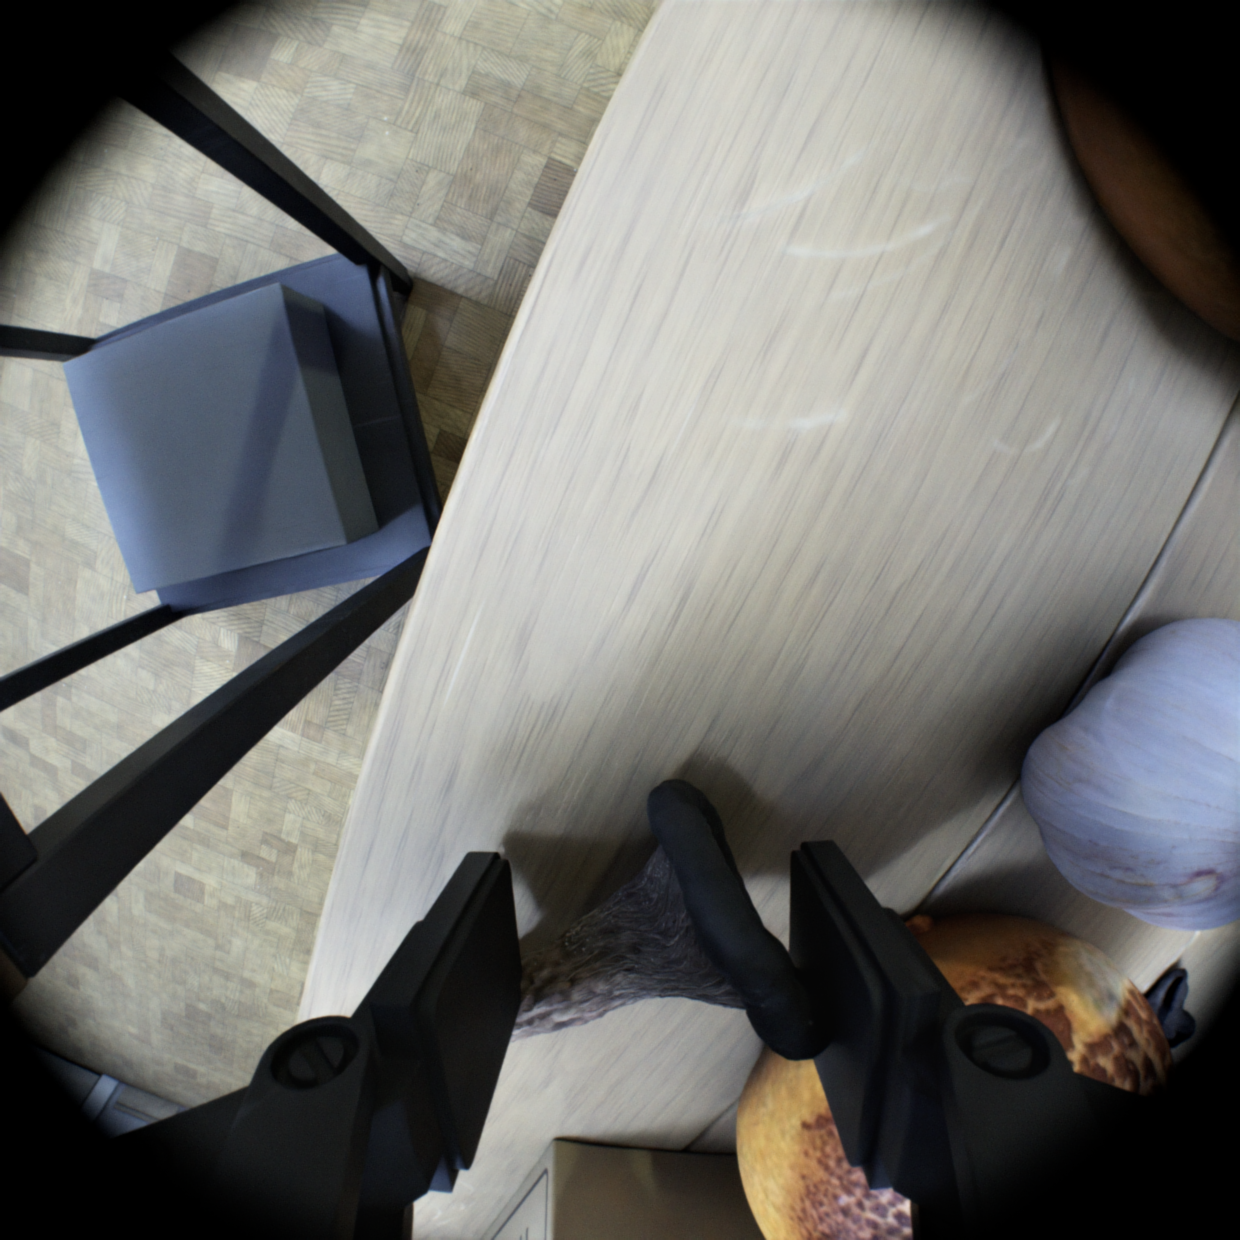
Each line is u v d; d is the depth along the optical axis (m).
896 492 0.083
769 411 0.078
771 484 0.082
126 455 0.522
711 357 0.075
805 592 0.087
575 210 0.068
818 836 0.104
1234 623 0.072
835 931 0.065
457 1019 0.061
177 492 0.540
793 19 0.060
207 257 0.665
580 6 0.587
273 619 0.849
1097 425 0.080
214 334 0.491
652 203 0.068
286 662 0.306
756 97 0.063
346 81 0.602
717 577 0.086
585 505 0.081
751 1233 0.126
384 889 0.104
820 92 0.063
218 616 0.842
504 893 0.087
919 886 0.112
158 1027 1.206
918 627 0.091
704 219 0.069
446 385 0.751
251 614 0.844
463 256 0.695
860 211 0.069
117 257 0.649
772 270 0.071
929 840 0.107
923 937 0.107
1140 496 0.085
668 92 0.063
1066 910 0.120
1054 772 0.080
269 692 0.285
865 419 0.079
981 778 0.103
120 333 0.563
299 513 0.557
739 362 0.076
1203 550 0.089
